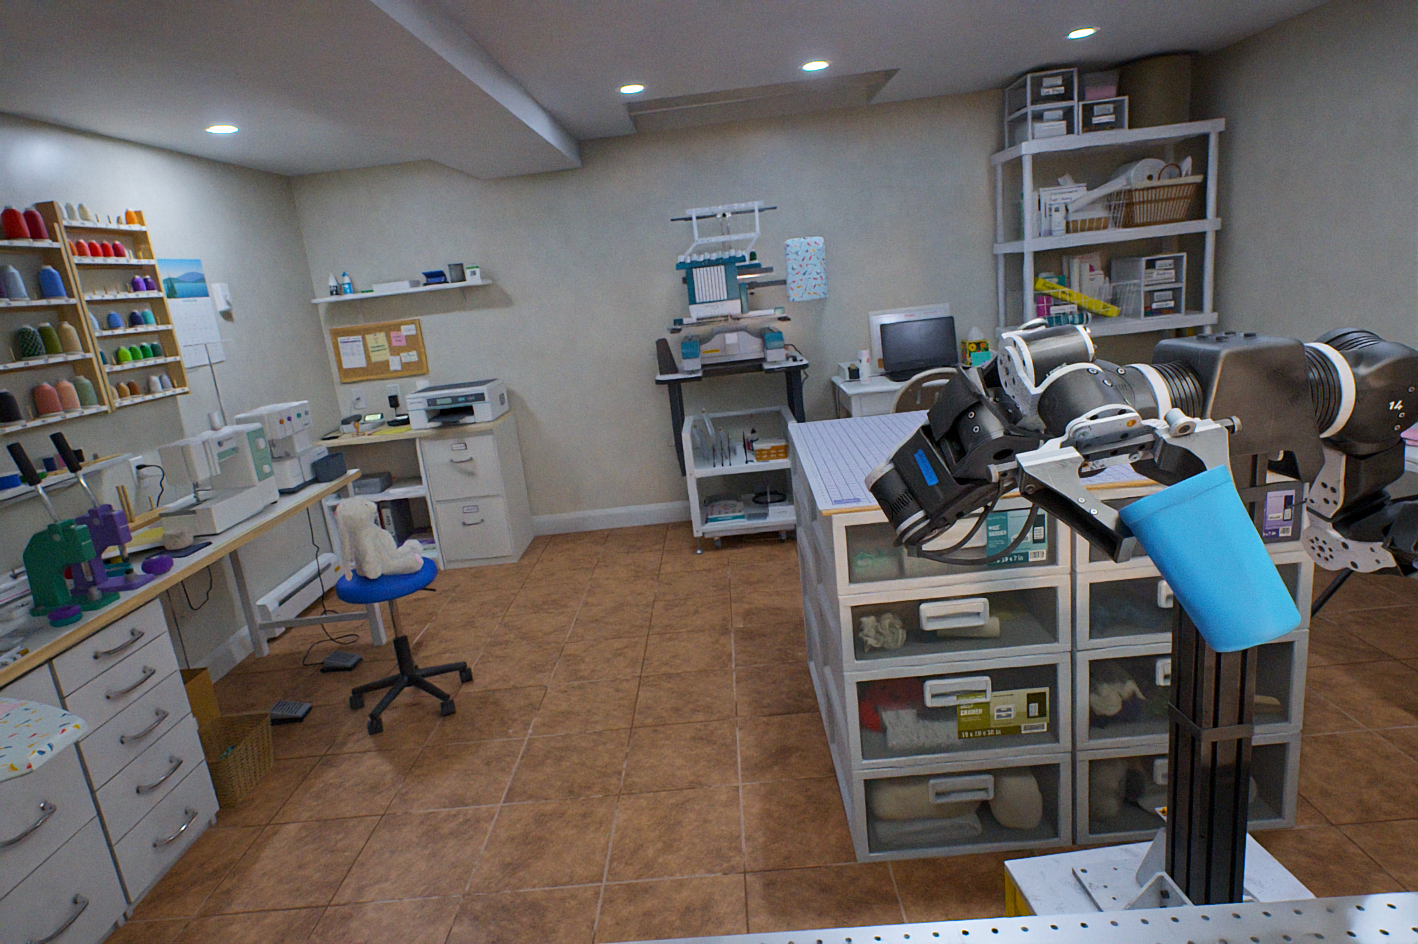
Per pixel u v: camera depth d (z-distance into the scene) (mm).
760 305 4354
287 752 2643
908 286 4314
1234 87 3663
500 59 2583
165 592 3024
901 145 4147
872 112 4113
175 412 3181
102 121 2771
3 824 1650
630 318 4384
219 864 2130
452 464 4130
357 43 1861
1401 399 835
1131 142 3772
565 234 4287
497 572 4134
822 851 1926
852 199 4215
